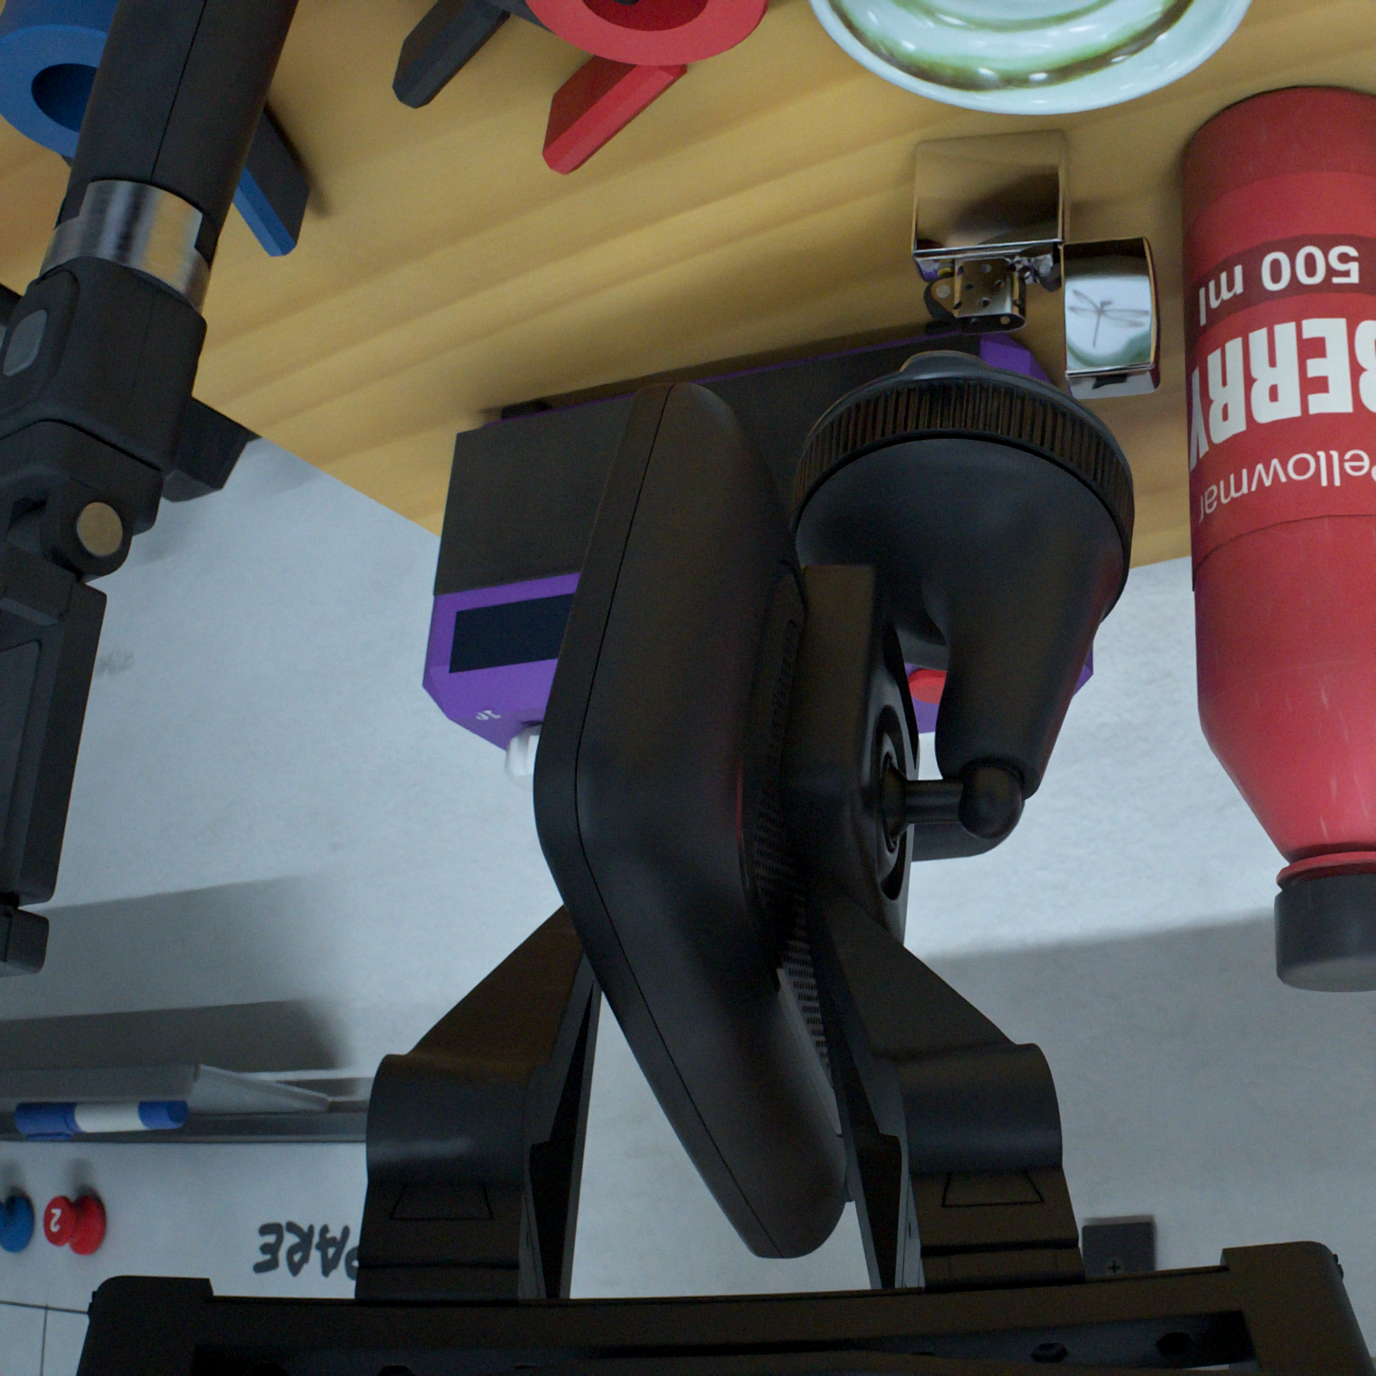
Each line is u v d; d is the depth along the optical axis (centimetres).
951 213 45.9
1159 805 67.4
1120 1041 64.4
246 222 44.4
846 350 55.3
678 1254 68.3
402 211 48.5
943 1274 20.8
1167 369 57.8
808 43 43.3
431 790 83.1
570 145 42.3
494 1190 20.7
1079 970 66.2
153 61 27.2
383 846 83.1
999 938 68.0
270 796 87.9
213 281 50.9
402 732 85.3
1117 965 65.6
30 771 22.9
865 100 45.4
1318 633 39.1
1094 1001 65.4
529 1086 21.3
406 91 40.4
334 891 83.4
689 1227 68.6
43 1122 76.7
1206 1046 63.1
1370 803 38.9
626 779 23.2
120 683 97.2
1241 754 40.1
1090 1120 63.7
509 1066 21.6
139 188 26.4
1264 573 40.2
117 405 25.4
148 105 26.9
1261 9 42.8
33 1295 80.5
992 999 67.1
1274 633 39.5
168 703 94.4
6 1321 80.8
